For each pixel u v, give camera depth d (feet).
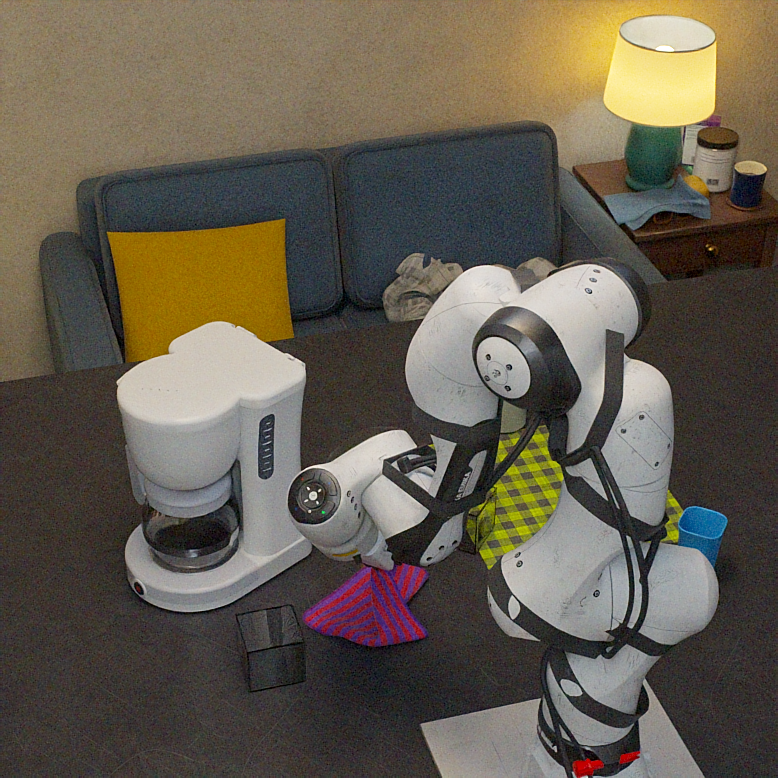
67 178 12.013
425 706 6.693
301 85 12.135
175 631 7.076
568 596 5.421
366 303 12.022
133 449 6.813
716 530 7.324
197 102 11.965
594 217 12.204
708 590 5.518
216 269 11.068
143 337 10.971
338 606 7.207
